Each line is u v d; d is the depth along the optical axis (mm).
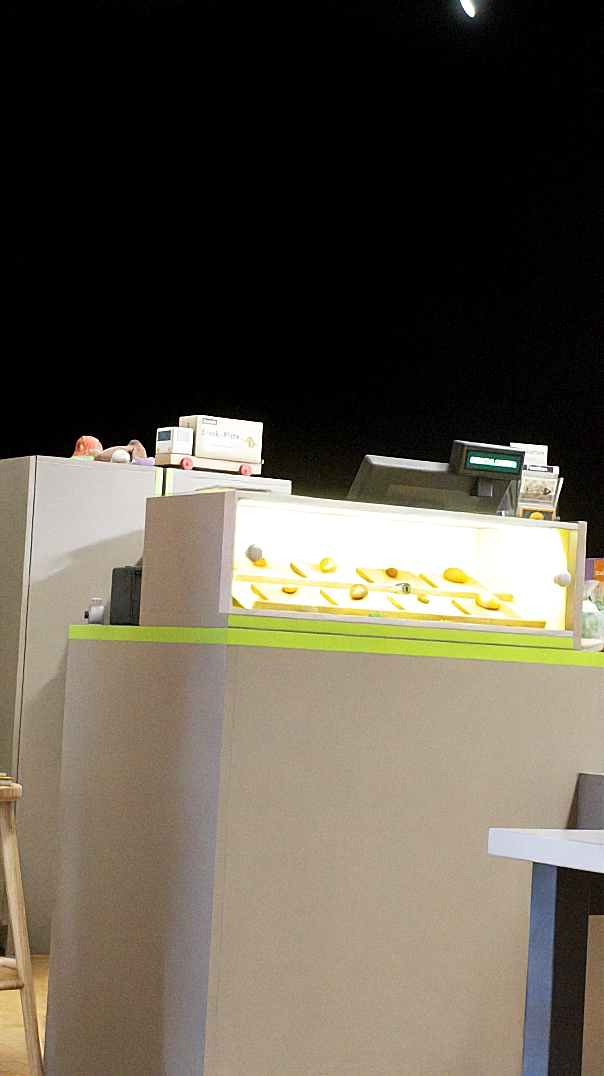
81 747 4897
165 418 15818
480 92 13658
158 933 4540
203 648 4467
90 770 4852
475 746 4667
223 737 4382
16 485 7199
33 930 7098
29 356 15326
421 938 4594
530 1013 2187
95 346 15566
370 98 14716
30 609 7113
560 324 12818
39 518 7134
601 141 12621
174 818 4518
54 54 14525
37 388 15350
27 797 7097
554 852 2124
